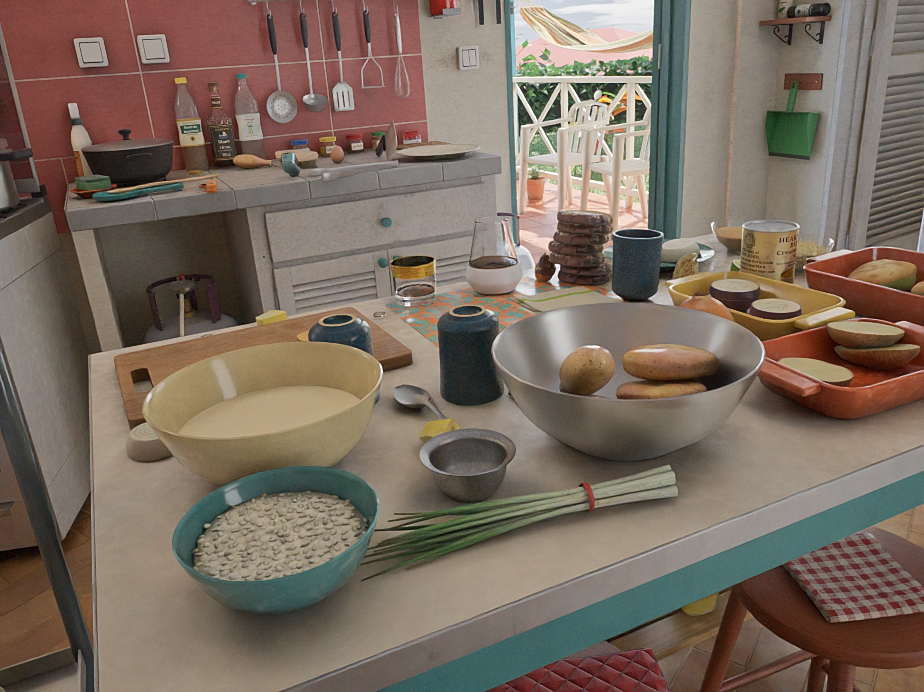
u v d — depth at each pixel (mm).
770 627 1003
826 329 928
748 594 1039
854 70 3232
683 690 1452
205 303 2711
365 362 803
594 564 601
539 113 11660
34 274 2025
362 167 2248
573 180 6338
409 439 818
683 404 650
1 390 755
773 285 1117
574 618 683
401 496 713
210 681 511
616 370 881
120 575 627
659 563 622
